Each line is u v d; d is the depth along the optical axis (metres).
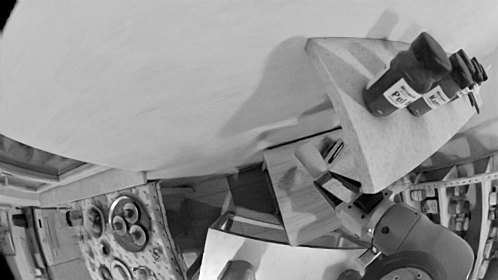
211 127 0.383
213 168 0.968
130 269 0.591
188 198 1.420
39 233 0.422
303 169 0.774
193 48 0.156
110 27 0.085
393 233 0.165
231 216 1.272
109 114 0.193
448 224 0.576
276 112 0.413
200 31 0.138
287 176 0.764
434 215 0.916
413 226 0.149
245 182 1.479
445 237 0.099
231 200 1.435
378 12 0.144
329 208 0.731
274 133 0.603
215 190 1.450
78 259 0.817
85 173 0.443
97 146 0.258
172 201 1.403
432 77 0.078
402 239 0.148
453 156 0.721
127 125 0.243
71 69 0.091
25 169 0.195
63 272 0.495
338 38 0.188
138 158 0.416
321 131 0.836
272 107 0.376
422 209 0.951
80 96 0.129
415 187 0.878
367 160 0.148
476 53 0.219
